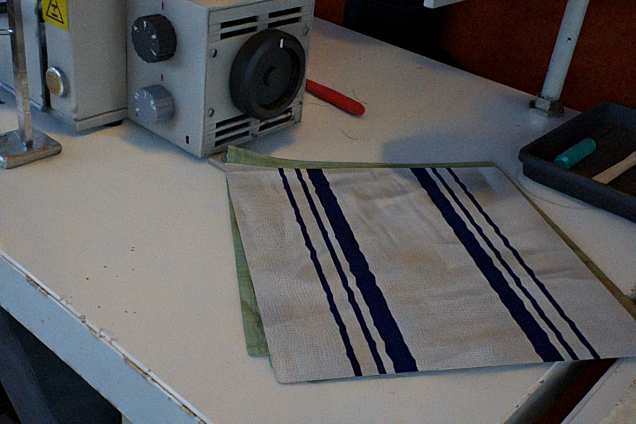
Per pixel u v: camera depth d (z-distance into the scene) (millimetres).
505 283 458
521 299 445
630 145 662
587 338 420
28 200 490
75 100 557
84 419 592
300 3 566
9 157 519
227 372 373
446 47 1000
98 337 388
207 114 540
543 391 403
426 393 376
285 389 368
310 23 584
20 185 505
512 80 952
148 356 378
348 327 406
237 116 580
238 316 411
